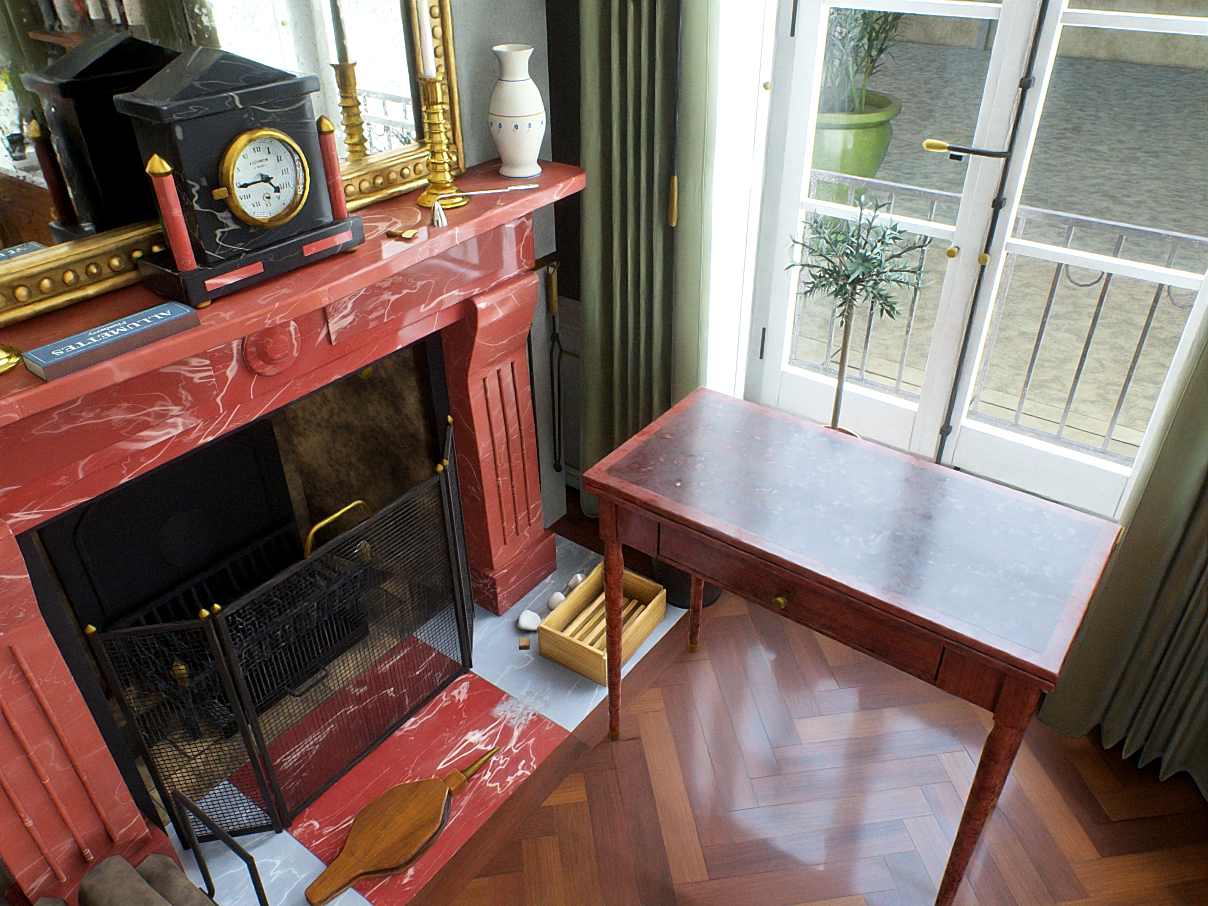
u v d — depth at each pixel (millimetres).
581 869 1841
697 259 2145
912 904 1773
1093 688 1990
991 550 1503
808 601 1531
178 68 1305
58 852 1595
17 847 1528
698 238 2117
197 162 1300
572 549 2705
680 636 2395
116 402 1396
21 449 1304
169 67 1316
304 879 1828
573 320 2646
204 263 1373
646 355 2370
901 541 1525
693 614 2272
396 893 1801
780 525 1565
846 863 1847
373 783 2018
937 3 1970
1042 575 1449
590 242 2287
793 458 1741
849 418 2576
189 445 1550
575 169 1995
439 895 1797
